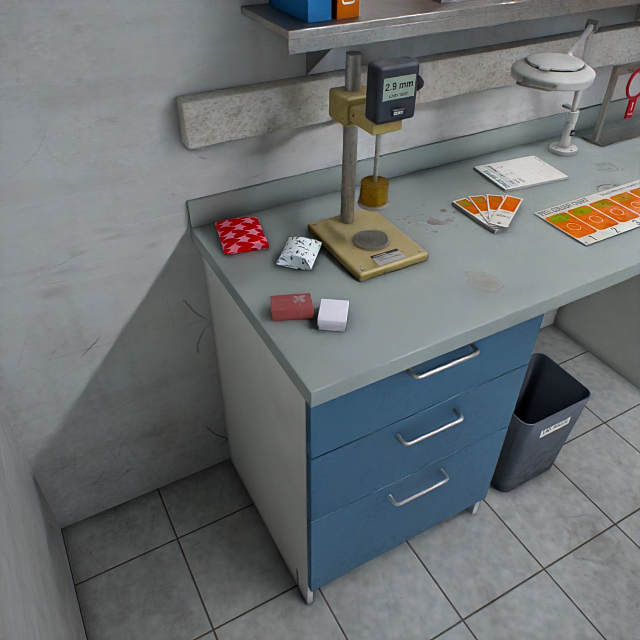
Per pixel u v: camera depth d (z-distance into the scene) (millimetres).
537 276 1284
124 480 1821
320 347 1100
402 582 1687
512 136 1782
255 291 1231
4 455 1281
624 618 1617
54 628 1179
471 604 1642
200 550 1755
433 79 1474
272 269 1293
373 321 1160
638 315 2184
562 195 1572
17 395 1462
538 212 1492
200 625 1590
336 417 1164
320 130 1458
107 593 1654
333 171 1530
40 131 1150
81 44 1101
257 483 1735
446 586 1680
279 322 1154
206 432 1881
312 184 1521
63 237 1293
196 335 1634
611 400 2238
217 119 1257
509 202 1501
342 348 1098
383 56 1428
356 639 1567
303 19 1100
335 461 1253
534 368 1941
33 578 1141
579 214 1486
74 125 1175
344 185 1343
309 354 1085
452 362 1195
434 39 1471
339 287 1245
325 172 1520
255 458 1655
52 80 1111
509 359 1373
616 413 2188
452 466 1547
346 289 1240
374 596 1656
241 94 1253
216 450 1955
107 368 1550
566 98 1824
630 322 2224
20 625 919
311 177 1507
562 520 1845
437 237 1402
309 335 1126
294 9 1119
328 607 1631
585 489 1933
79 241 1316
